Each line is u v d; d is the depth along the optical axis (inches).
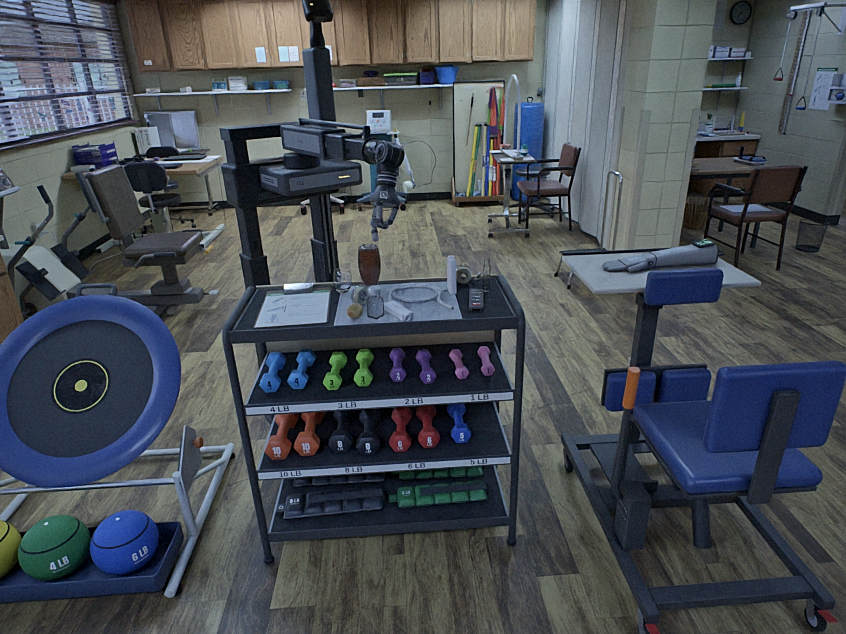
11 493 78.41
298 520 81.83
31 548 72.47
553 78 267.92
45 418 82.46
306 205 294.20
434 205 286.35
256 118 276.22
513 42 258.67
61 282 158.78
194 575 79.26
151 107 271.10
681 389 84.28
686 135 157.44
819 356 132.13
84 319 88.08
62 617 73.66
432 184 295.00
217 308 168.83
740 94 285.48
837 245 208.71
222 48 251.79
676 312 157.28
